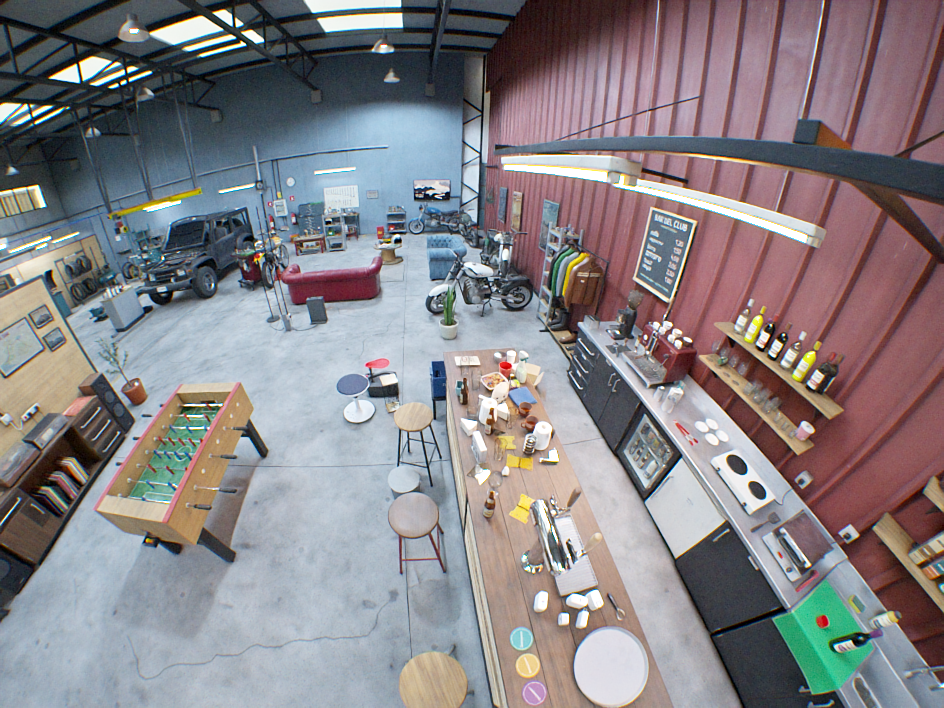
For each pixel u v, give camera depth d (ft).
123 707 2.282
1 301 4.041
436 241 24.917
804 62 2.870
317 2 13.312
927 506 1.787
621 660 2.659
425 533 5.195
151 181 25.627
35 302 5.257
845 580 2.726
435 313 17.701
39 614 2.777
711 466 5.627
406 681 3.018
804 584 2.943
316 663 4.328
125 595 4.199
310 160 29.840
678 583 5.701
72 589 3.674
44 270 16.227
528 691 2.475
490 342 15.418
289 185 30.878
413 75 26.264
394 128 29.544
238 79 22.324
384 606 5.646
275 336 15.434
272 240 21.386
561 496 5.023
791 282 4.577
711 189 6.362
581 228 14.112
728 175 5.764
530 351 14.834
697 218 7.180
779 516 4.249
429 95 27.588
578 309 15.362
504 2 14.652
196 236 19.473
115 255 29.025
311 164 30.135
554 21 11.841
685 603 5.226
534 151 4.193
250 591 5.361
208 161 26.683
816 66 2.673
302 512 7.493
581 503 4.879
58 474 5.189
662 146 1.791
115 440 7.747
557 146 3.447
